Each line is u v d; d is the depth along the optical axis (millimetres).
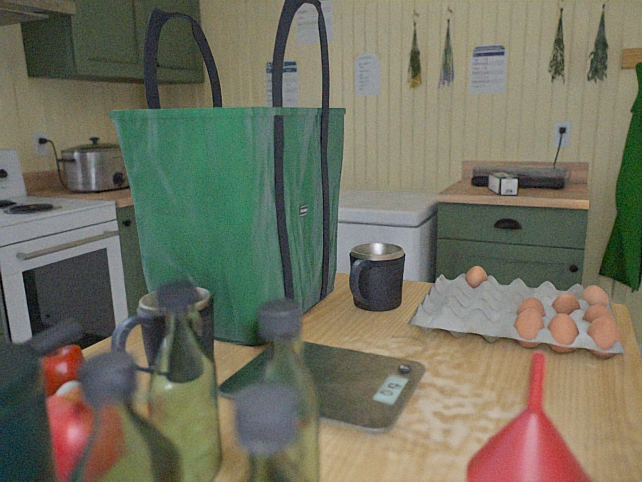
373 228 2136
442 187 2666
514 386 650
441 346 767
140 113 691
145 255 782
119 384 304
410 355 741
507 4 2364
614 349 687
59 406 478
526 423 448
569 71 2317
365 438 553
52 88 2567
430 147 2649
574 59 2299
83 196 2291
